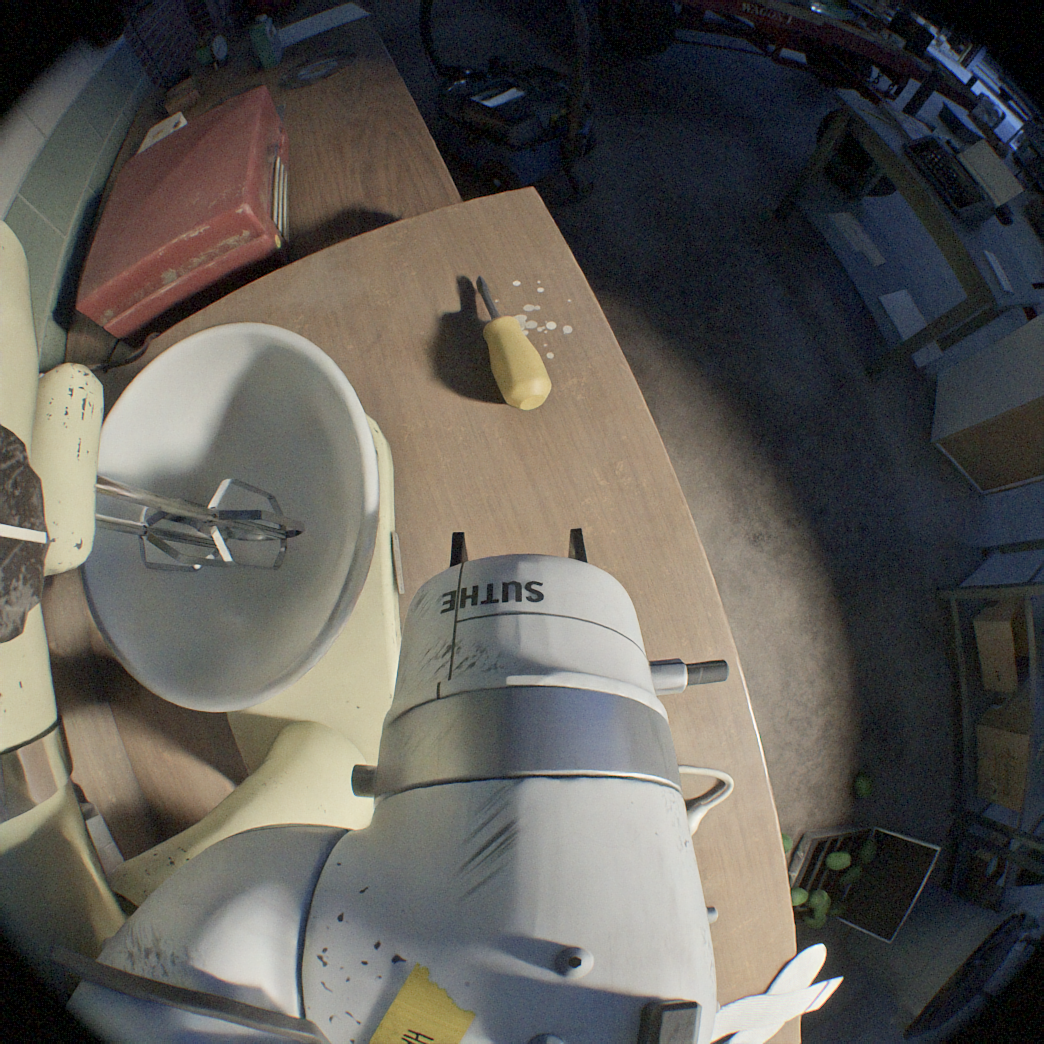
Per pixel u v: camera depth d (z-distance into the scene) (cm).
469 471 34.2
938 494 130.0
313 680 29.3
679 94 150.7
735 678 32.9
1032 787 72.2
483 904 6.3
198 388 23.8
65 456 8.1
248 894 5.7
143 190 37.0
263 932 5.1
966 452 122.3
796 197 125.1
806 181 115.2
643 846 7.4
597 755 8.7
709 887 30.7
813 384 132.4
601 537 33.9
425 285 36.0
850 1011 99.3
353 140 54.4
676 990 5.0
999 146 158.8
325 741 27.3
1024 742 82.0
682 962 5.6
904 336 119.0
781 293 136.3
